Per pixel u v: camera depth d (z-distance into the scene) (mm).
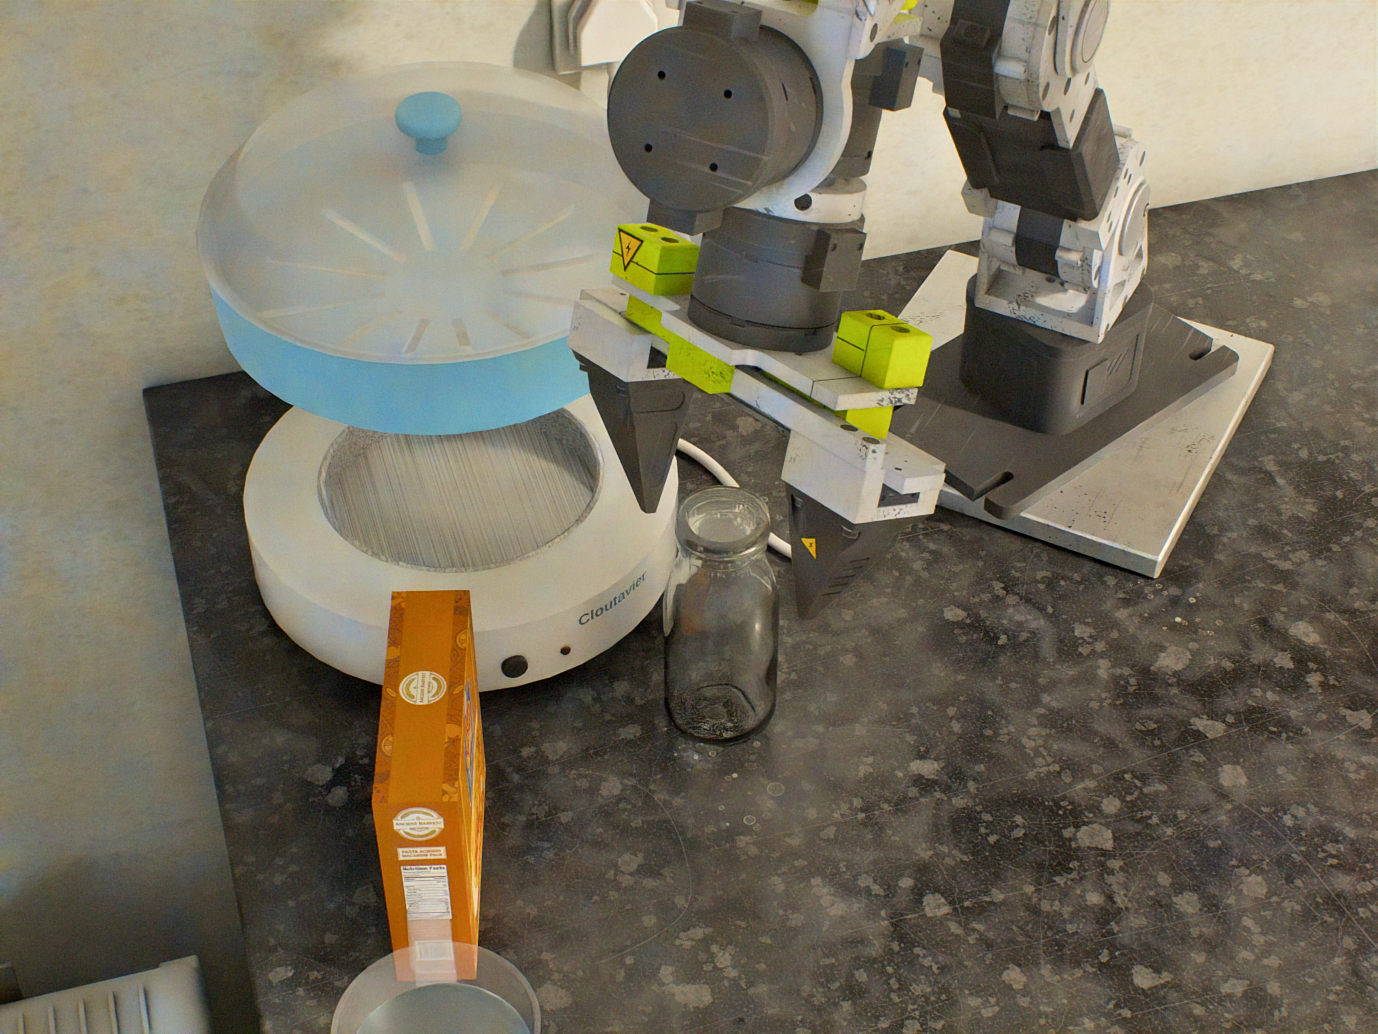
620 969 1052
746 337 839
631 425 919
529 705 1176
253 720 1169
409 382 1027
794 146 759
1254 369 1357
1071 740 1158
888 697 1180
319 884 1089
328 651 1171
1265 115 1490
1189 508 1270
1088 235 1170
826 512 820
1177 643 1209
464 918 1016
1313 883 1089
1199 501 1294
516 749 1153
